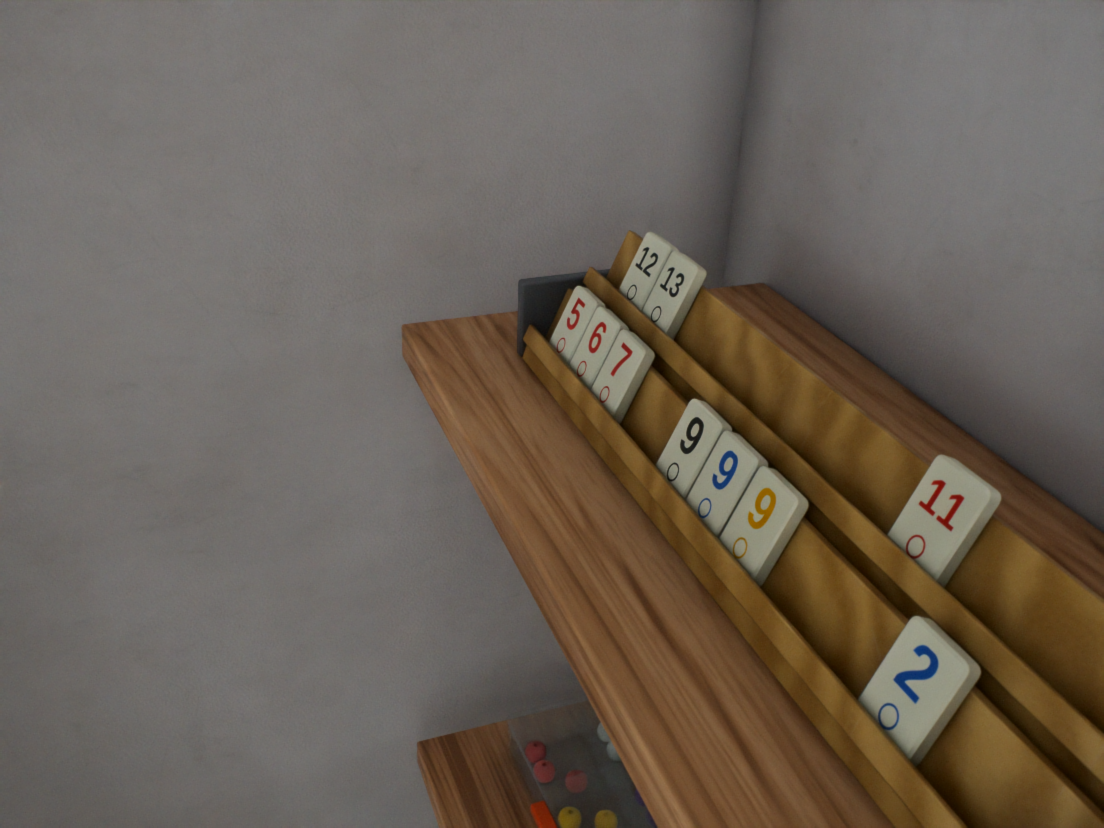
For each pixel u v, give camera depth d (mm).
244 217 624
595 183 692
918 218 558
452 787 760
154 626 735
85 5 545
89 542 688
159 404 660
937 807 309
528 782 766
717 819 326
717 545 415
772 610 383
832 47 606
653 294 534
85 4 545
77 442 653
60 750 757
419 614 812
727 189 729
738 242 736
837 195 621
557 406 549
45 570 687
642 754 352
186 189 605
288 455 708
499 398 554
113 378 642
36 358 621
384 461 736
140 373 647
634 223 716
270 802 850
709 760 346
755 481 413
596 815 726
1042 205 478
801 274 668
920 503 368
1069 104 456
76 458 658
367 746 858
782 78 657
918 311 568
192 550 717
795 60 642
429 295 689
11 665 711
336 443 717
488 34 623
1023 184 487
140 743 778
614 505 472
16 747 743
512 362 591
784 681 376
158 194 601
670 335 520
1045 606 329
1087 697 312
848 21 589
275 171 618
